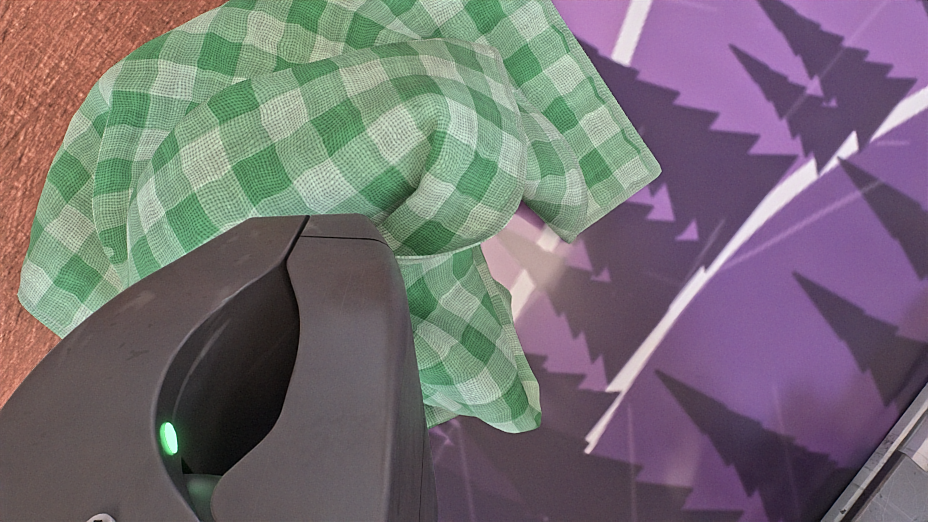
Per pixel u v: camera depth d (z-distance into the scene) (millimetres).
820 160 261
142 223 180
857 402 267
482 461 252
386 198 177
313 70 180
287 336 128
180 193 170
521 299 251
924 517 243
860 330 266
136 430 84
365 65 181
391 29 224
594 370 255
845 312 265
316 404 86
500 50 245
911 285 267
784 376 263
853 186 263
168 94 220
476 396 201
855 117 262
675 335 258
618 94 252
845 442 267
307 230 132
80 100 231
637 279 255
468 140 174
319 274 114
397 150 169
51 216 222
